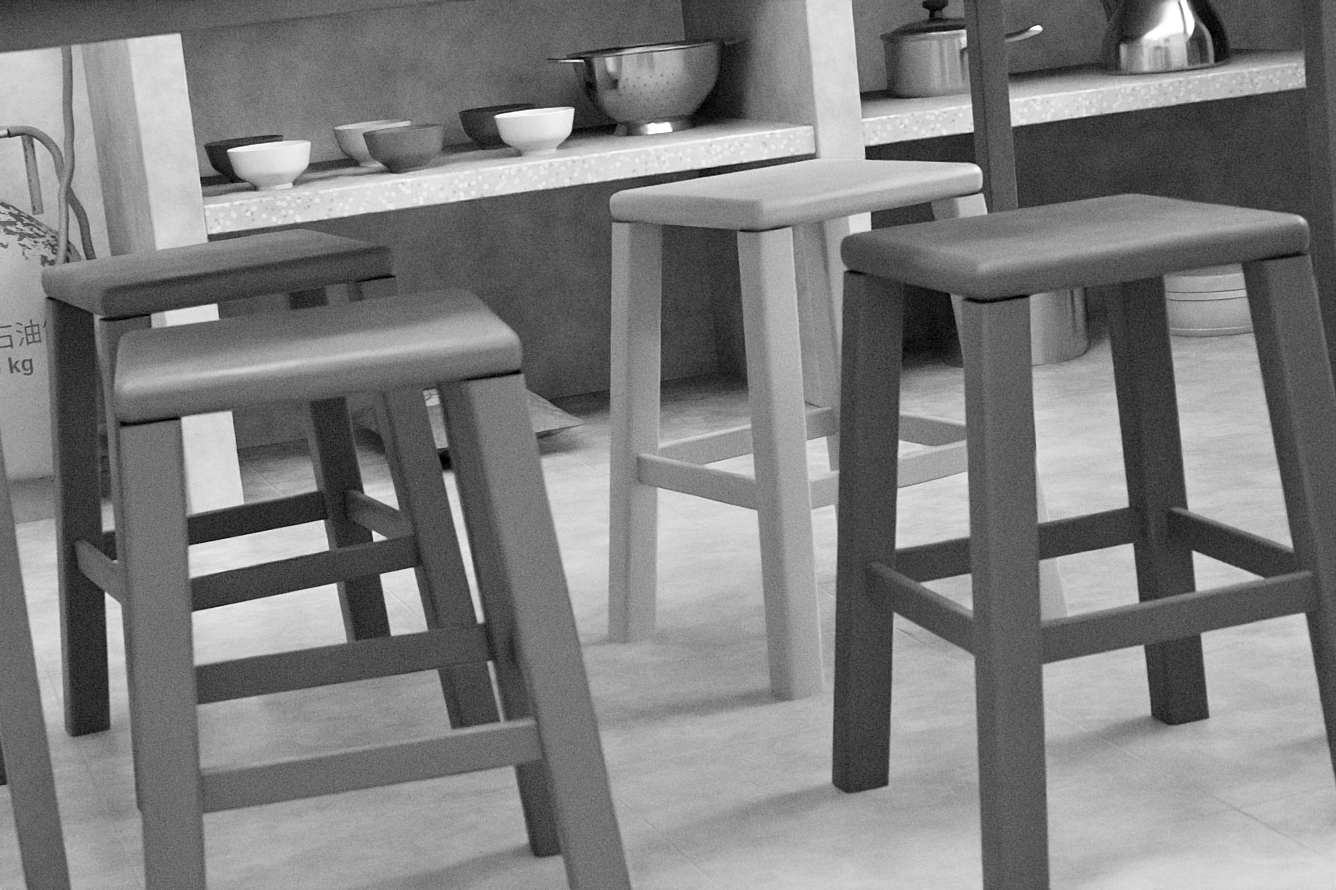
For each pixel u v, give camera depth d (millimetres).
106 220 3884
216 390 1695
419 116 4019
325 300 2557
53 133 3847
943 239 1961
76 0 1729
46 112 3839
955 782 2143
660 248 2598
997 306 1826
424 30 4002
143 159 3378
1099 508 3034
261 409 4010
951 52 3955
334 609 2941
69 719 2548
